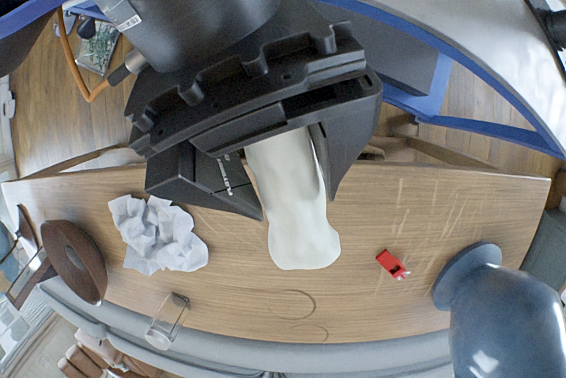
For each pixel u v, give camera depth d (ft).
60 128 3.549
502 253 0.854
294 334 1.192
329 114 0.199
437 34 0.502
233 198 0.355
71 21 2.369
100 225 1.051
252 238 0.943
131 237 0.830
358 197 0.826
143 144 0.207
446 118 1.968
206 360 1.458
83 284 1.162
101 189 0.949
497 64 0.464
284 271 0.996
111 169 0.922
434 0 0.429
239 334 1.254
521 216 0.757
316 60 0.165
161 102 0.194
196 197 0.300
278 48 0.172
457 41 0.474
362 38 1.767
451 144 2.973
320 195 0.466
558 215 2.594
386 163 0.803
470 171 0.730
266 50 0.171
